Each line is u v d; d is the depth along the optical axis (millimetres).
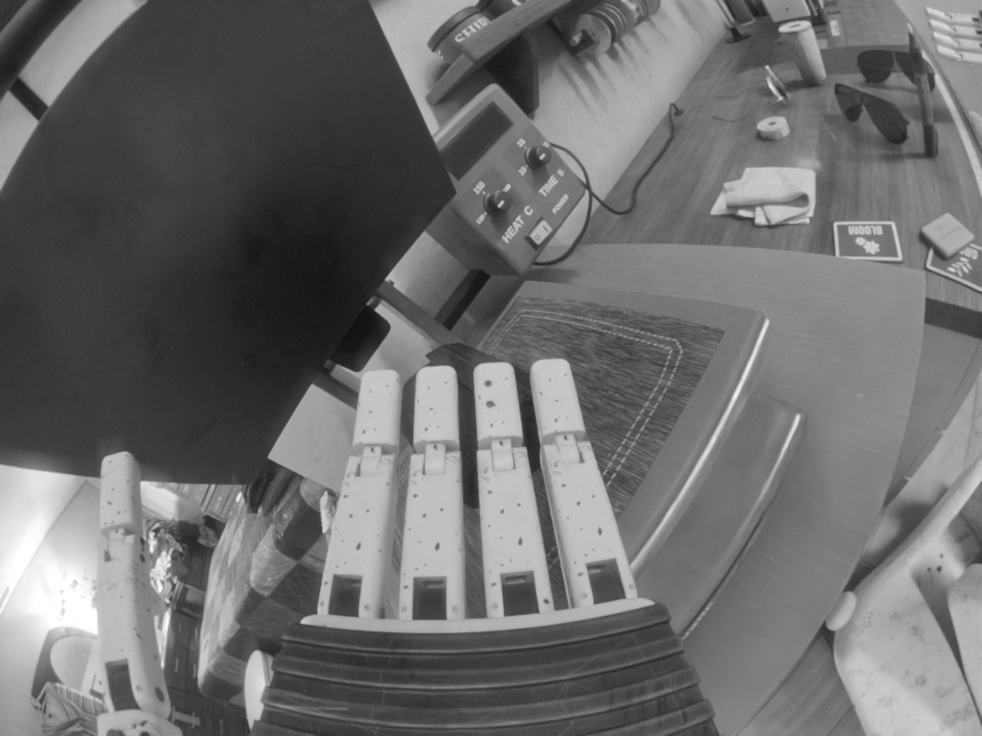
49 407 71
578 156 558
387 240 210
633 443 152
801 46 271
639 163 566
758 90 422
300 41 90
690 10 602
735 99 459
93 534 2083
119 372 101
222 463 181
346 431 488
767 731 372
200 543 2969
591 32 394
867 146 222
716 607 154
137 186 75
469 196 282
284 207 138
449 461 101
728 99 475
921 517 380
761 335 140
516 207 305
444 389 116
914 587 201
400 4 341
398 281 473
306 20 85
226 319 143
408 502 91
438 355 222
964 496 189
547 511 164
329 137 134
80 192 56
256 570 1314
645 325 184
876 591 249
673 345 164
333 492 1184
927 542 216
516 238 314
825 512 137
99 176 60
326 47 101
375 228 196
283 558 1328
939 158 135
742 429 170
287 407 213
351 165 155
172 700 1175
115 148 60
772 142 348
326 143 135
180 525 2884
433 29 378
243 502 2222
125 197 73
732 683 119
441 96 391
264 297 157
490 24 292
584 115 541
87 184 57
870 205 208
